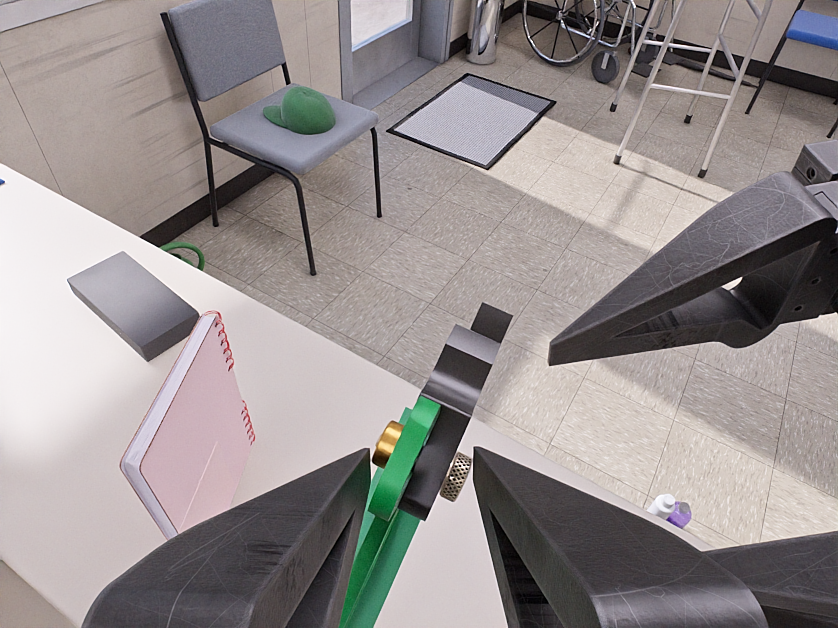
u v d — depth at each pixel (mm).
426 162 2777
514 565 112
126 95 1833
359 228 2390
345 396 524
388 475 104
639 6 3651
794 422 1845
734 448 1762
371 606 177
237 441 444
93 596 396
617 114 3256
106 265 591
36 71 1572
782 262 162
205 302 594
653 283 151
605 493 474
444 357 149
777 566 106
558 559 78
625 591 68
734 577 70
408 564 424
